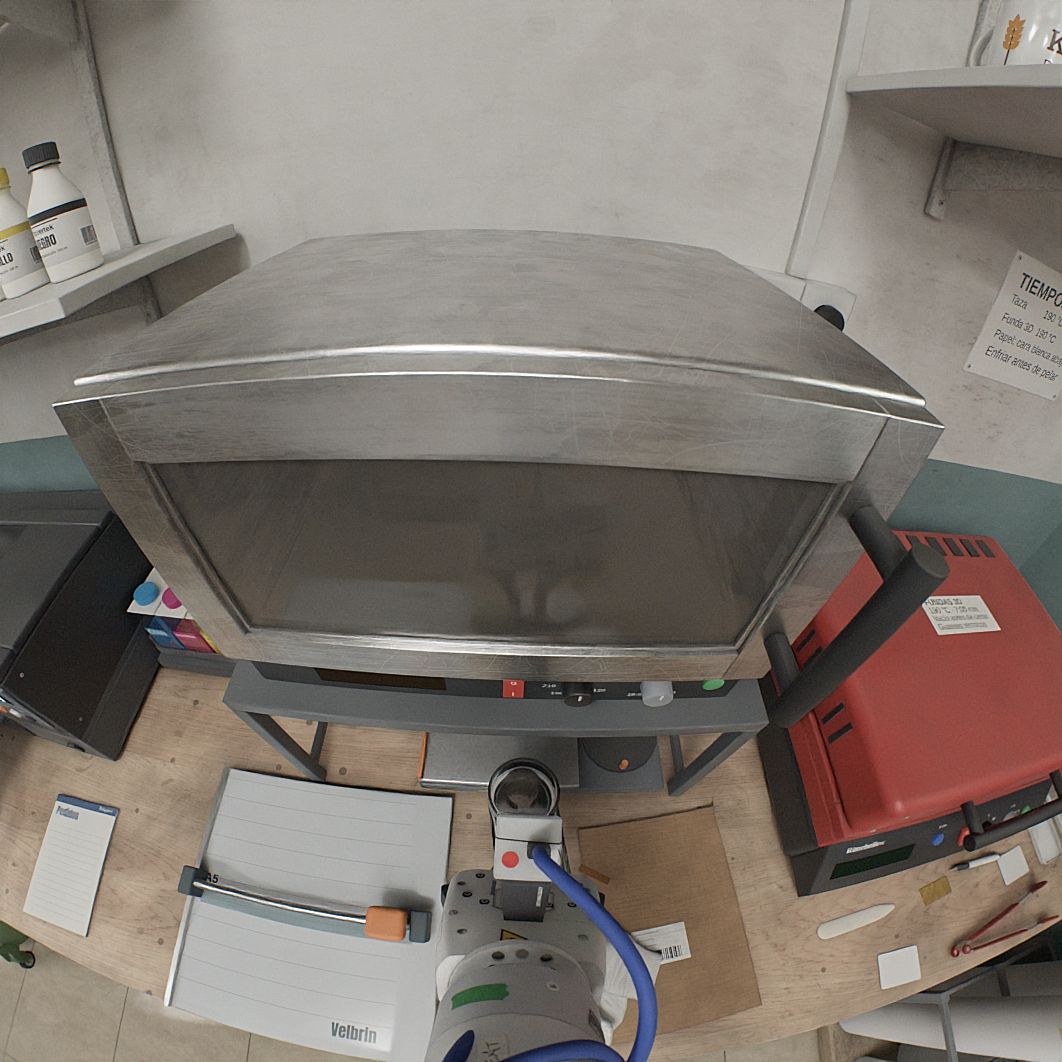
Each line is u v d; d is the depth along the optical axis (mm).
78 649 525
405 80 342
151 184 386
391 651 316
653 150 393
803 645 560
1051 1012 304
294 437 188
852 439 179
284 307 227
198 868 464
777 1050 779
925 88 207
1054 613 752
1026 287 408
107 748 562
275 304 233
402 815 571
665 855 551
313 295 242
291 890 483
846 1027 746
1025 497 700
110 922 412
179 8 243
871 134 335
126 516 224
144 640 677
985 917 409
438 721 409
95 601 565
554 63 331
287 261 333
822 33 266
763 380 177
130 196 391
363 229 463
